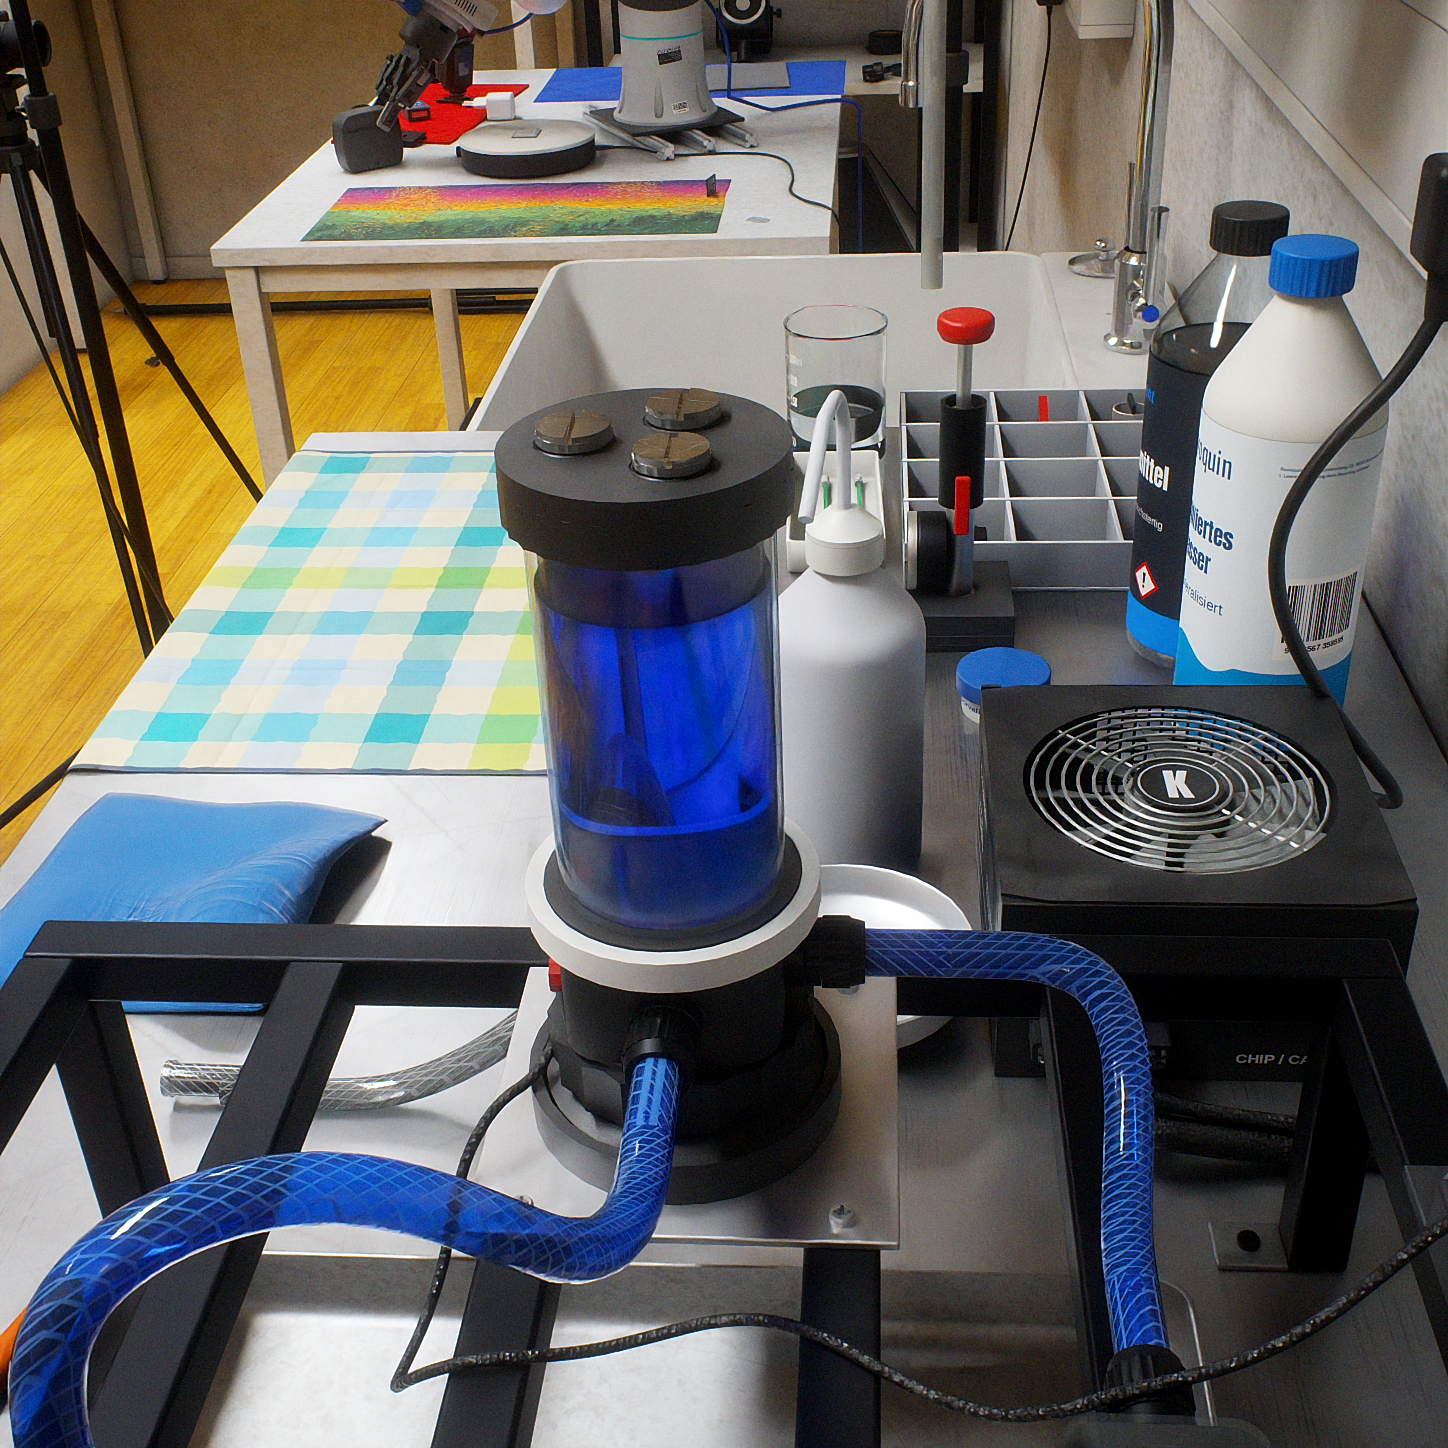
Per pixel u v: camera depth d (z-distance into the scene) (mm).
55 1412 561
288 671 1009
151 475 3615
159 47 4477
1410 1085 505
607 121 2725
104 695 2841
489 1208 475
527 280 2314
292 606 1079
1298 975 549
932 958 562
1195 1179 652
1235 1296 606
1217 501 825
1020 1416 404
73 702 2826
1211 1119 644
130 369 4173
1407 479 985
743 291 1811
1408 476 983
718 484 386
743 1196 475
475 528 1165
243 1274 479
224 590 1098
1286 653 842
